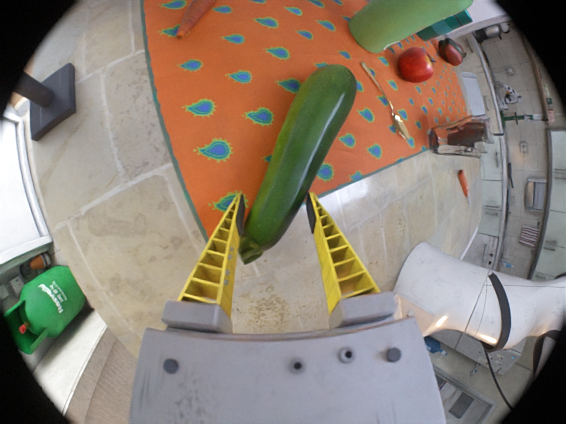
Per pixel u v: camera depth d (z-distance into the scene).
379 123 0.219
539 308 0.076
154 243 0.138
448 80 0.327
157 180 0.133
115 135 0.111
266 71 0.154
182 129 0.135
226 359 0.052
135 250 0.131
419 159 0.268
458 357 2.005
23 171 0.377
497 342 0.112
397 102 0.232
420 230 0.292
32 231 0.415
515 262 1.295
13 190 0.299
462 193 0.389
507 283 0.132
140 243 0.132
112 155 0.113
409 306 0.260
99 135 0.104
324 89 0.126
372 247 0.239
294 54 0.160
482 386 1.194
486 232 1.360
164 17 0.100
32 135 0.060
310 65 0.170
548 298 0.069
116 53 0.092
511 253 1.352
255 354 0.054
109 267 0.121
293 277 0.195
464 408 1.673
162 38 0.107
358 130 0.205
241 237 0.152
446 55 0.287
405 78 0.227
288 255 0.189
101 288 0.117
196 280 0.087
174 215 0.143
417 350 0.050
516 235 1.255
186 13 0.098
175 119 0.131
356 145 0.206
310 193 0.150
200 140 0.142
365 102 0.205
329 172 0.195
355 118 0.201
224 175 0.155
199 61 0.127
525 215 1.093
